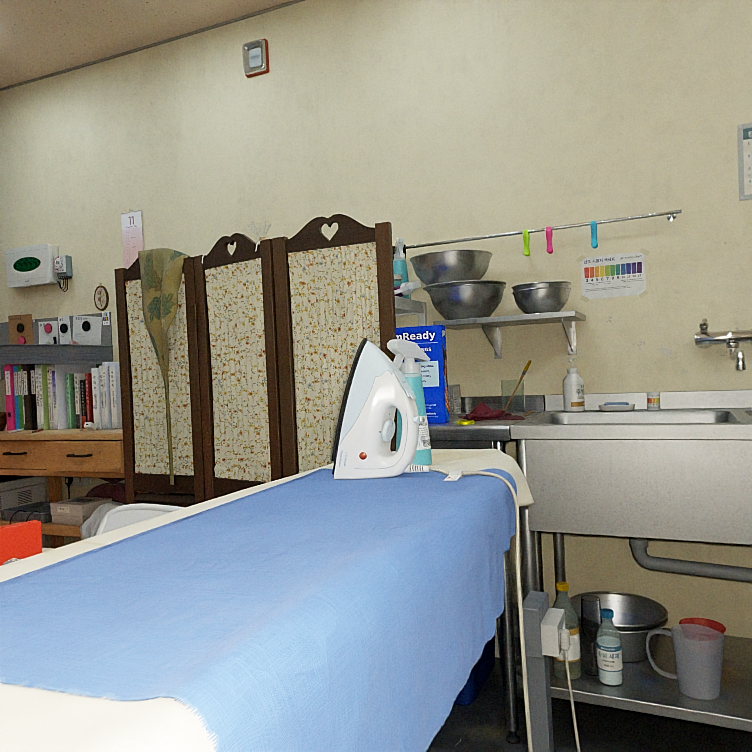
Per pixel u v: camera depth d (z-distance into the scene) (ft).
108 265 10.836
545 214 7.979
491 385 8.300
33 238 11.504
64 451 9.165
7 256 11.456
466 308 7.567
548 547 8.068
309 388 6.833
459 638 2.736
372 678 1.968
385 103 8.785
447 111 8.442
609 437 5.918
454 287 7.497
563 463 6.098
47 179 11.328
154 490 8.205
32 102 11.411
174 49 10.166
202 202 10.039
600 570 7.831
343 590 2.007
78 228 11.078
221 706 1.400
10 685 1.539
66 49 10.398
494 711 7.060
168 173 10.285
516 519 3.890
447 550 2.724
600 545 7.823
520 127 8.075
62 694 1.477
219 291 7.517
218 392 7.645
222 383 7.586
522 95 8.057
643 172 7.531
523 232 7.832
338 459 4.166
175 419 8.029
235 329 7.392
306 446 6.859
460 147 8.385
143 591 2.134
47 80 11.253
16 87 11.551
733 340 6.969
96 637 1.772
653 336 7.530
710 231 7.275
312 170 9.257
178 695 1.376
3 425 10.836
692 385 7.383
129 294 8.328
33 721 1.368
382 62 8.787
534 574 6.301
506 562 6.442
